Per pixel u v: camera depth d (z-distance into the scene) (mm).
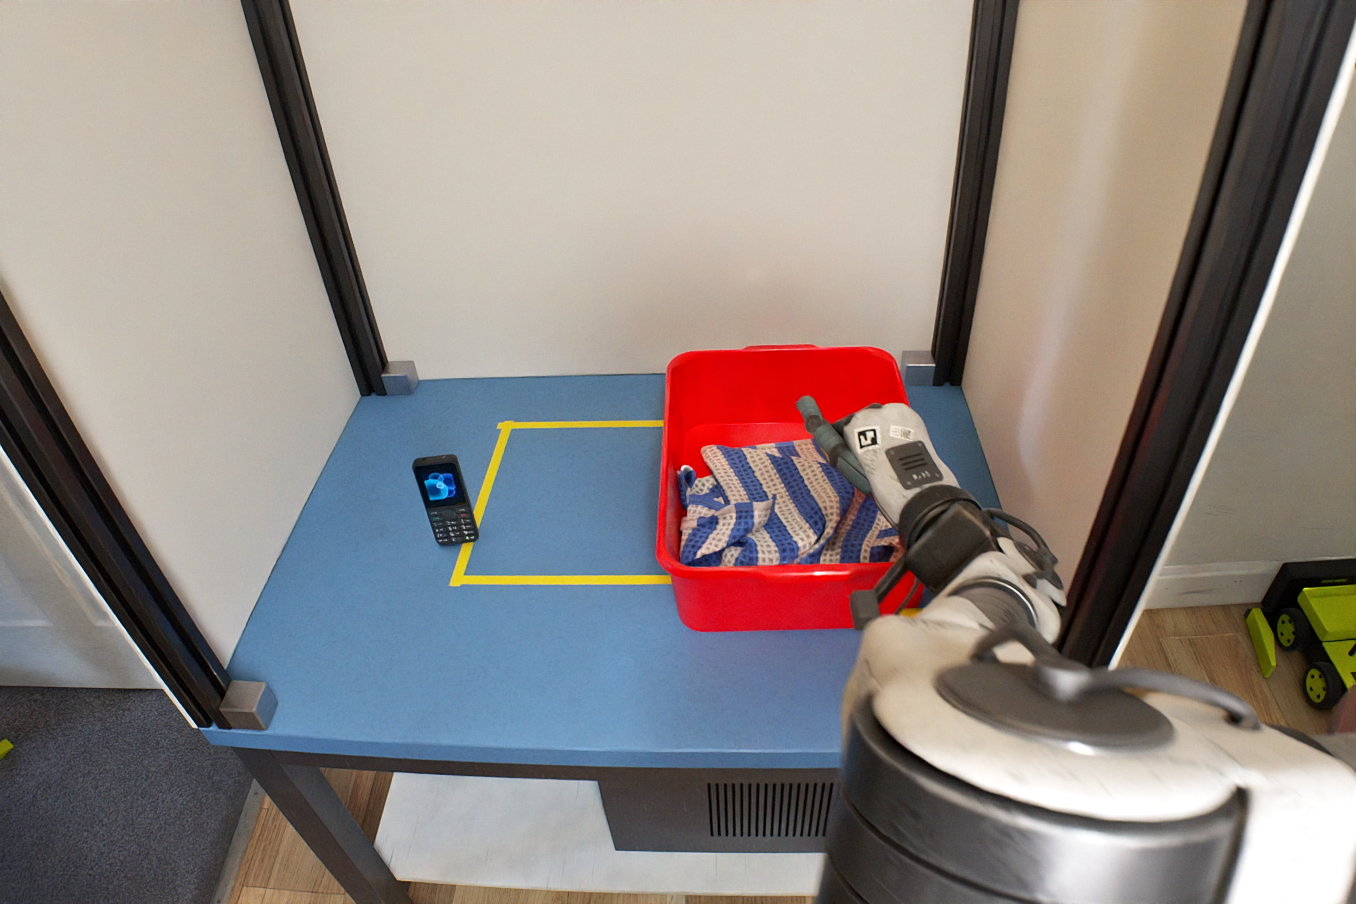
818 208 1068
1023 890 178
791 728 800
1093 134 692
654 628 898
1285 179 411
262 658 886
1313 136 394
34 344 611
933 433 1113
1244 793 205
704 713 817
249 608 931
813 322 1177
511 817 1237
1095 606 637
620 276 1143
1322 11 362
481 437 1154
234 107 884
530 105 995
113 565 658
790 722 805
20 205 589
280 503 1008
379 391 1233
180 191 797
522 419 1179
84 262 666
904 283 1130
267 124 957
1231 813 188
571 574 961
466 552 993
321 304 1114
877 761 208
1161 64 560
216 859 1423
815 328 1183
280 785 907
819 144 1013
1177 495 560
